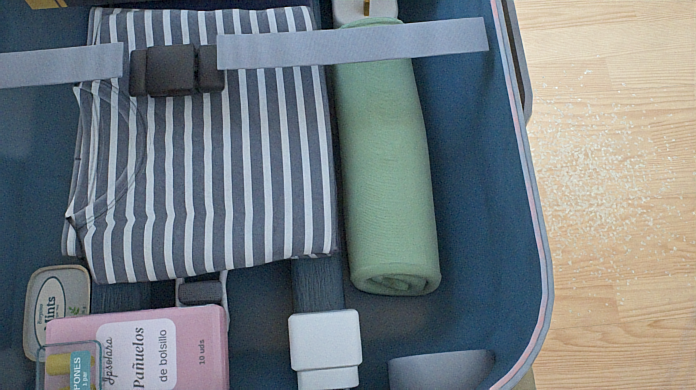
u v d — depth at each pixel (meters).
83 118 0.418
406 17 0.499
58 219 0.449
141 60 0.406
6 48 0.479
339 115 0.437
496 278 0.401
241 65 0.389
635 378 0.924
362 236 0.400
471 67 0.433
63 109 0.477
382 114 0.419
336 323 0.370
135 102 0.420
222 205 0.392
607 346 0.938
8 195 0.449
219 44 0.393
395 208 0.399
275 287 0.435
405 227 0.397
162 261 0.378
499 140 0.393
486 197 0.413
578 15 1.128
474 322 0.405
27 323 0.414
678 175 1.028
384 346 0.420
